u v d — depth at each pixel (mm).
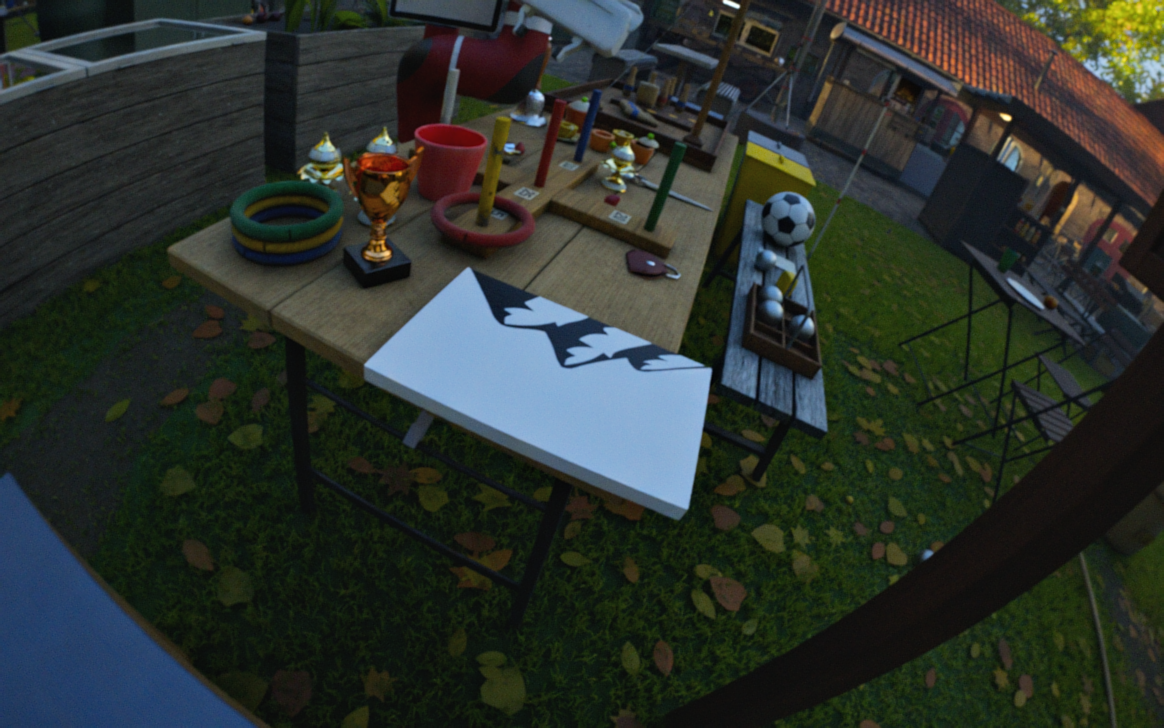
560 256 692
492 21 992
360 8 2983
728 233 2530
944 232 5115
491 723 819
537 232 730
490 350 479
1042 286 3902
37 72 969
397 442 1262
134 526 862
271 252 501
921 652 438
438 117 1110
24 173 953
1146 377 244
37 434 896
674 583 1150
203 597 800
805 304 1543
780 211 1753
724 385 1098
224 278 481
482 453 1336
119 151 1271
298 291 498
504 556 1098
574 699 896
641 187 1004
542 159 778
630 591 1094
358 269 525
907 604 441
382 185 466
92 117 1111
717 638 1064
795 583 1237
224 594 826
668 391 501
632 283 687
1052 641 1178
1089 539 288
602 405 462
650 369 520
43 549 324
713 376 1332
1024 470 1980
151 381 1158
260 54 1660
